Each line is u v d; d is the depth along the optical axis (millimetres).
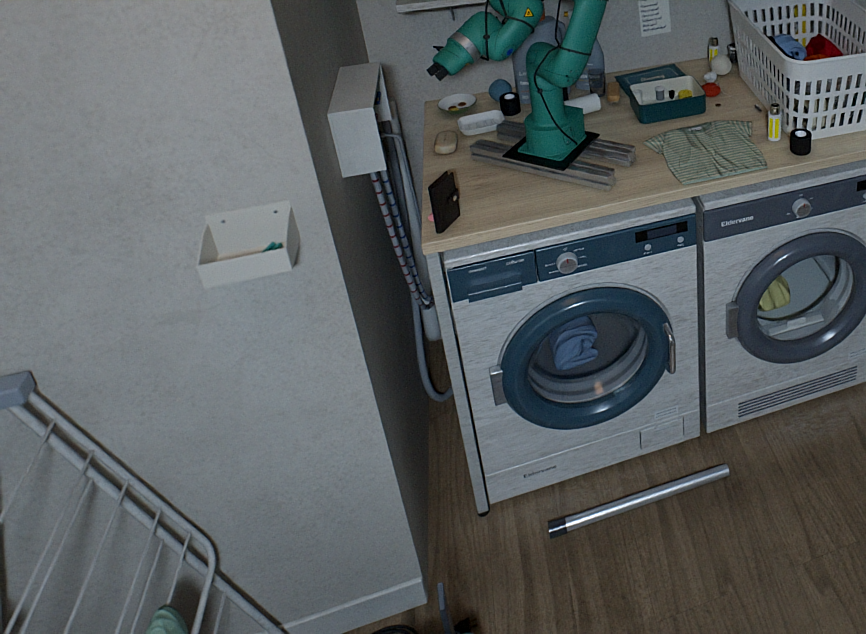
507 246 1664
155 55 1119
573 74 1665
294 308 1355
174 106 1155
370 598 1678
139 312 1259
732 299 1974
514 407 1796
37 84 1080
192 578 1503
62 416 1281
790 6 2361
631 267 1808
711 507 1958
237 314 1321
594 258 1754
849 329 2112
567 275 1747
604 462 2034
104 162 1151
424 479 1964
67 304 1213
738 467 2063
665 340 1881
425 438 2089
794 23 2437
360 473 1549
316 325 1384
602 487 2011
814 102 1891
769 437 2150
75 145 1128
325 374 1430
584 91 2220
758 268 1930
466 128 2007
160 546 1371
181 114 1163
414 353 2117
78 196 1156
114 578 1439
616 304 1781
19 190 1124
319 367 1420
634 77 2275
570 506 1962
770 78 2111
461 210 1675
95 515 1374
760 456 2094
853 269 2053
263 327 1348
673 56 2403
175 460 1388
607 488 2008
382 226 1886
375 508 1599
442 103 2116
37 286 1186
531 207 1684
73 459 1265
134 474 1370
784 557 1839
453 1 1801
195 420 1371
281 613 1619
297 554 1572
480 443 1854
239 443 1422
